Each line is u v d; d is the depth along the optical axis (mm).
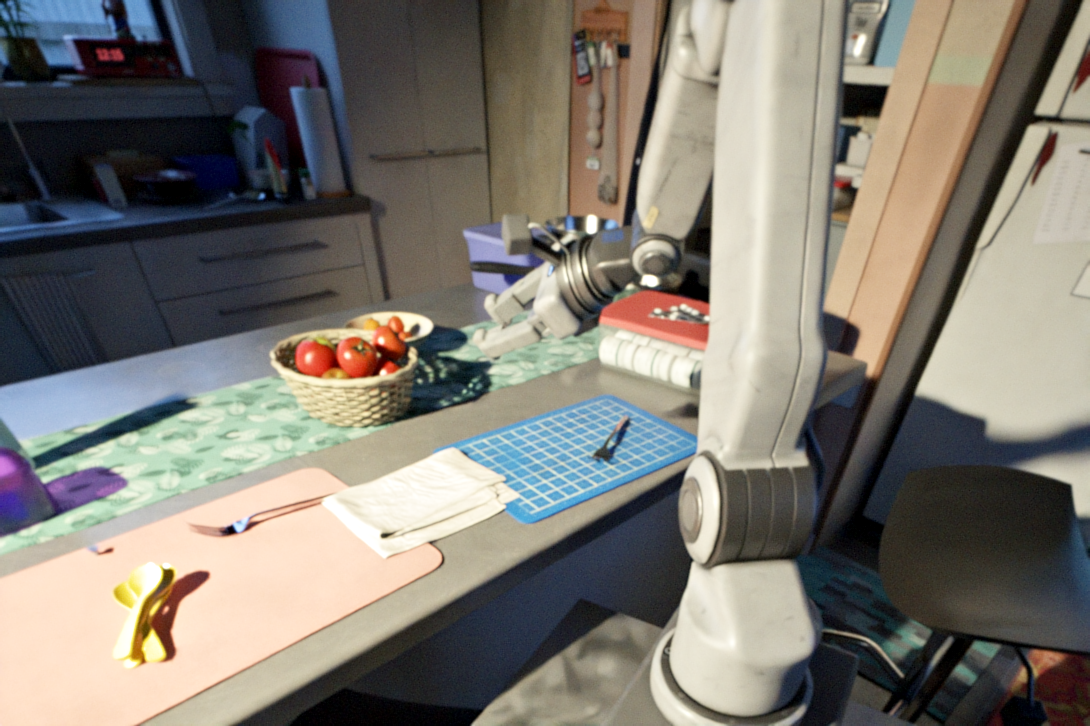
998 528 1012
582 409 972
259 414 929
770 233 314
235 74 2116
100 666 552
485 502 766
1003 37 1282
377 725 921
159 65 1943
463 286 1445
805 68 292
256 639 583
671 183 464
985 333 1815
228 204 1907
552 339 1205
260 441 868
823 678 486
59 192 1950
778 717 423
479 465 826
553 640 817
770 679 393
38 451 828
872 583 2156
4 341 1629
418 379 1043
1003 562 964
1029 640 759
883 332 1721
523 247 546
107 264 1698
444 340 1181
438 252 2413
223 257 1854
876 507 2322
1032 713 874
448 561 685
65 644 570
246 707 529
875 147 1509
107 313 1752
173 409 931
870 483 2388
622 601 1574
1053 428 1818
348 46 1863
